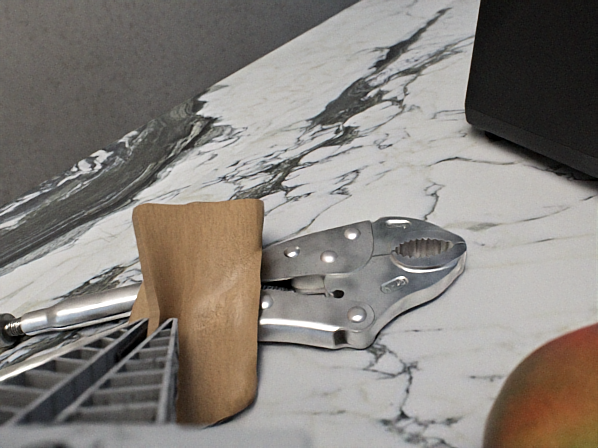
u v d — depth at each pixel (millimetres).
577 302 194
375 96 367
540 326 188
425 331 195
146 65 571
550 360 111
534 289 202
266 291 204
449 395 172
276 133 345
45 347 220
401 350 189
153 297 170
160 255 182
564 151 240
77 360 129
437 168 281
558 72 224
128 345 149
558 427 94
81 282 251
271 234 258
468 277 213
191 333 187
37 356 199
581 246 217
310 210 269
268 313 194
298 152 320
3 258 279
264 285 212
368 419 170
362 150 309
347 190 278
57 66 486
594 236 220
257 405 181
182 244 193
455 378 177
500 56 248
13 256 279
